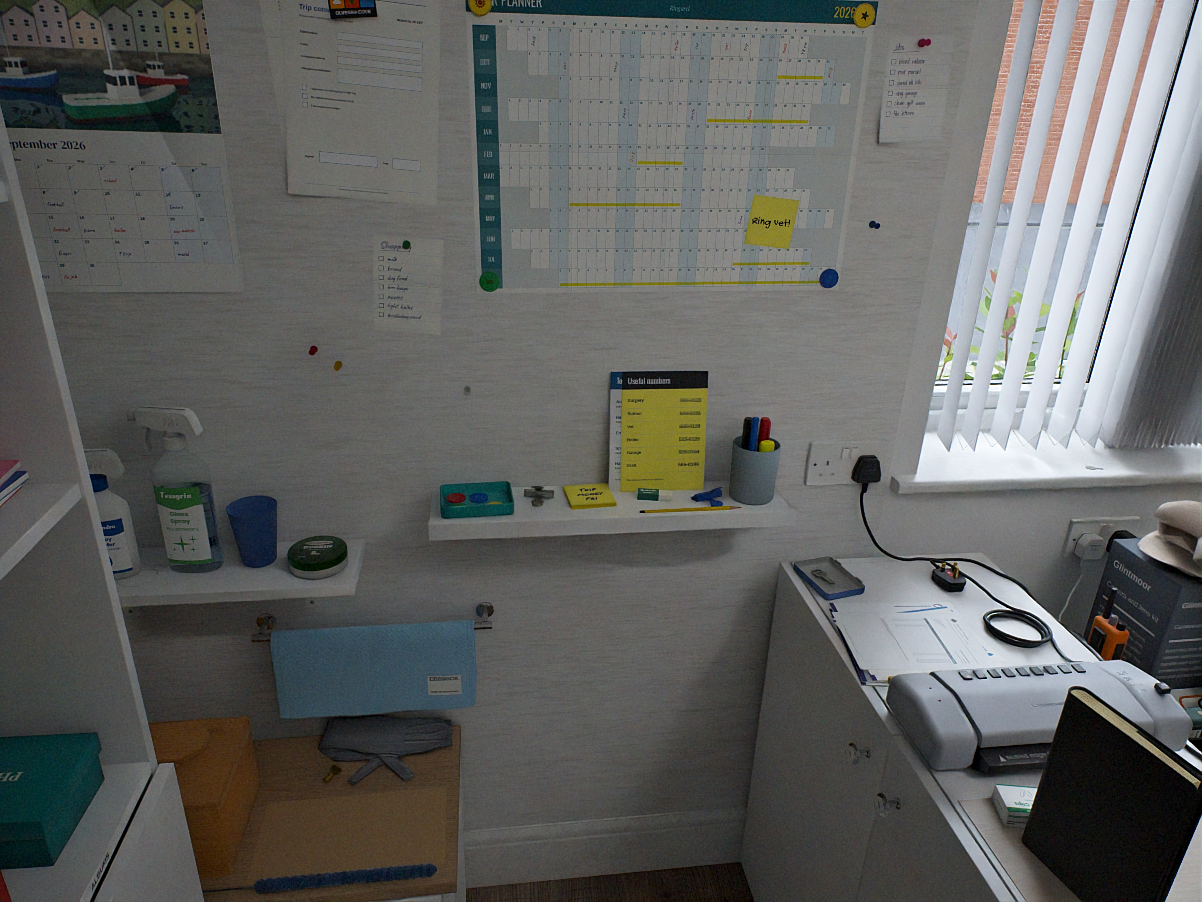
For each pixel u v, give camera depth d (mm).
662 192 1268
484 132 1200
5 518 801
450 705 1515
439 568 1477
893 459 1515
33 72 1095
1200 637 1397
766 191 1289
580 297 1316
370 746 1521
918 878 1055
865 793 1198
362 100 1162
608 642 1592
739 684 1678
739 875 1832
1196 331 1574
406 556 1459
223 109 1144
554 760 1692
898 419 1483
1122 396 1611
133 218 1181
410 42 1141
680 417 1408
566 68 1181
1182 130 1426
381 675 1469
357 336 1293
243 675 1511
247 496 1374
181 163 1161
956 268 1383
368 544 1439
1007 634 1305
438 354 1322
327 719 1575
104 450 1229
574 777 1717
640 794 1762
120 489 1340
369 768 1481
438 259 1263
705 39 1190
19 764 930
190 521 1272
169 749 1264
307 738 1556
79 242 1184
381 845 1341
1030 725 1049
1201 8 1400
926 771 1055
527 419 1387
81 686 976
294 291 1253
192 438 1234
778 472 1493
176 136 1147
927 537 1595
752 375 1410
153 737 1286
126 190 1165
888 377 1446
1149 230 1503
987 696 1084
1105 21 1341
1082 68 1408
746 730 1730
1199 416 1644
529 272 1289
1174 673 1422
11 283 792
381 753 1508
